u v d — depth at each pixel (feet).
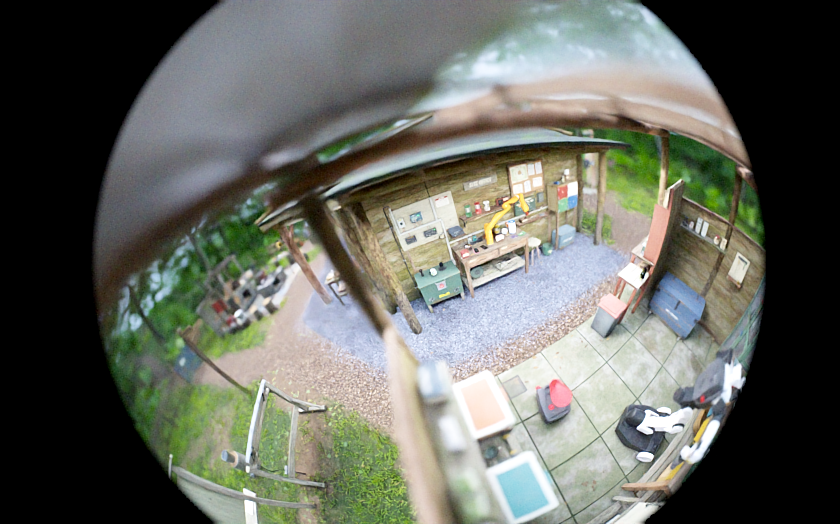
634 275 5.000
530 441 4.059
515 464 2.395
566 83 0.748
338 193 4.278
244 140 0.696
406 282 11.053
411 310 8.883
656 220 3.795
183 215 0.444
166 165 0.236
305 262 12.546
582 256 10.244
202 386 7.974
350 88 0.843
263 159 1.185
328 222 2.299
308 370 9.020
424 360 8.194
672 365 2.909
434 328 9.680
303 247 33.446
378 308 3.145
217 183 0.712
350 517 2.405
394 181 6.029
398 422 1.911
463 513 1.162
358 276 2.776
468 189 9.156
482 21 0.378
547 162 9.391
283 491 2.750
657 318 4.811
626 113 1.436
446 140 2.157
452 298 11.076
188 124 0.210
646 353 4.145
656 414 1.832
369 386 7.612
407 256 10.256
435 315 10.404
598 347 5.645
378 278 10.206
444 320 9.888
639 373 3.793
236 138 0.601
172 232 0.370
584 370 5.239
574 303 7.879
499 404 3.742
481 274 10.658
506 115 2.080
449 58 0.807
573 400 4.564
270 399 7.381
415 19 0.318
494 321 8.877
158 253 0.279
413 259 10.452
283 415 6.495
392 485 3.725
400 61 0.719
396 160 8.152
